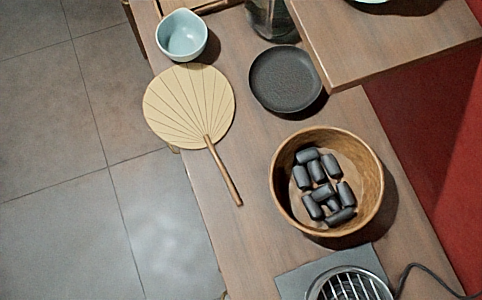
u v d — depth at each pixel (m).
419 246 0.859
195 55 0.943
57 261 1.687
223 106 0.947
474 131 0.646
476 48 0.583
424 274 0.843
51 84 1.916
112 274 1.670
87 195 1.765
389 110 0.884
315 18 0.565
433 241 0.861
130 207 1.748
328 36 0.556
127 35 1.988
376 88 0.907
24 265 1.683
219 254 0.857
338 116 0.943
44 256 1.693
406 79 0.781
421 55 0.547
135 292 1.650
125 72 1.931
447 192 0.777
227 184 0.888
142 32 1.011
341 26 0.561
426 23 0.561
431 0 0.571
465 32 0.556
